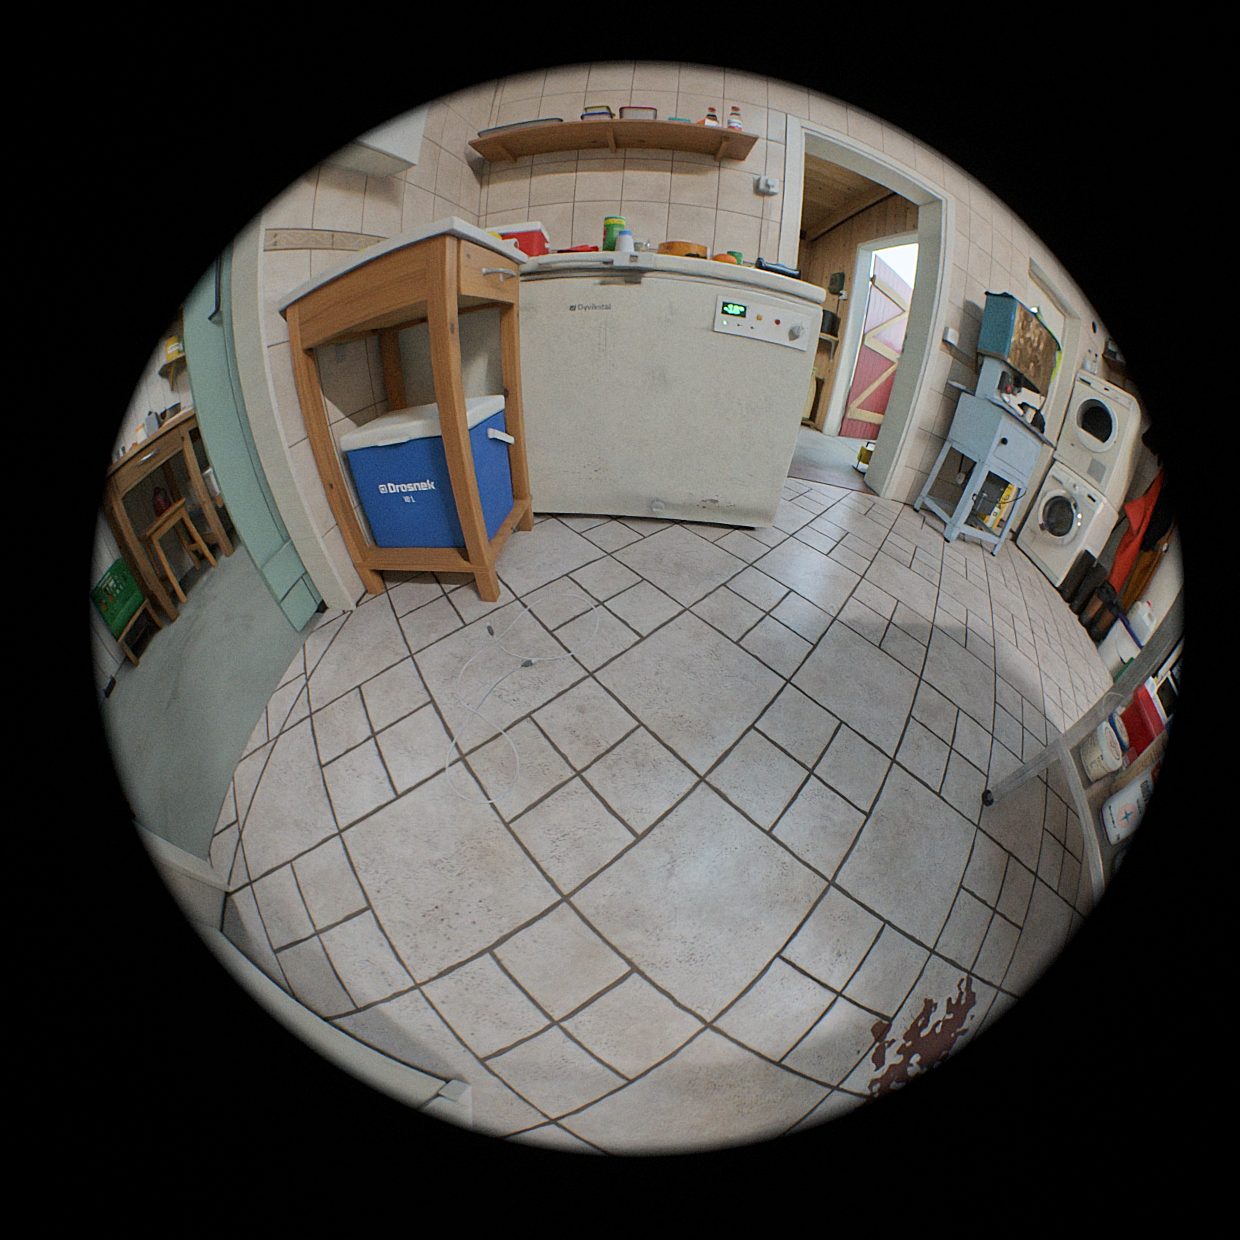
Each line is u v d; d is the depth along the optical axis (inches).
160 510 20.22
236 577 34.30
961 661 30.80
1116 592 32.92
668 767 22.79
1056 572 49.91
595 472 41.42
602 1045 8.49
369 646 28.14
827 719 25.80
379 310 14.19
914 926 12.04
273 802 14.79
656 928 14.66
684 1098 5.16
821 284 90.74
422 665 27.37
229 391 11.62
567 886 16.32
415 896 13.90
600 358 31.66
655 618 33.58
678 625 33.07
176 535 29.22
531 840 18.26
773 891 16.13
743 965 12.57
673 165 24.81
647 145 20.99
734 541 45.10
